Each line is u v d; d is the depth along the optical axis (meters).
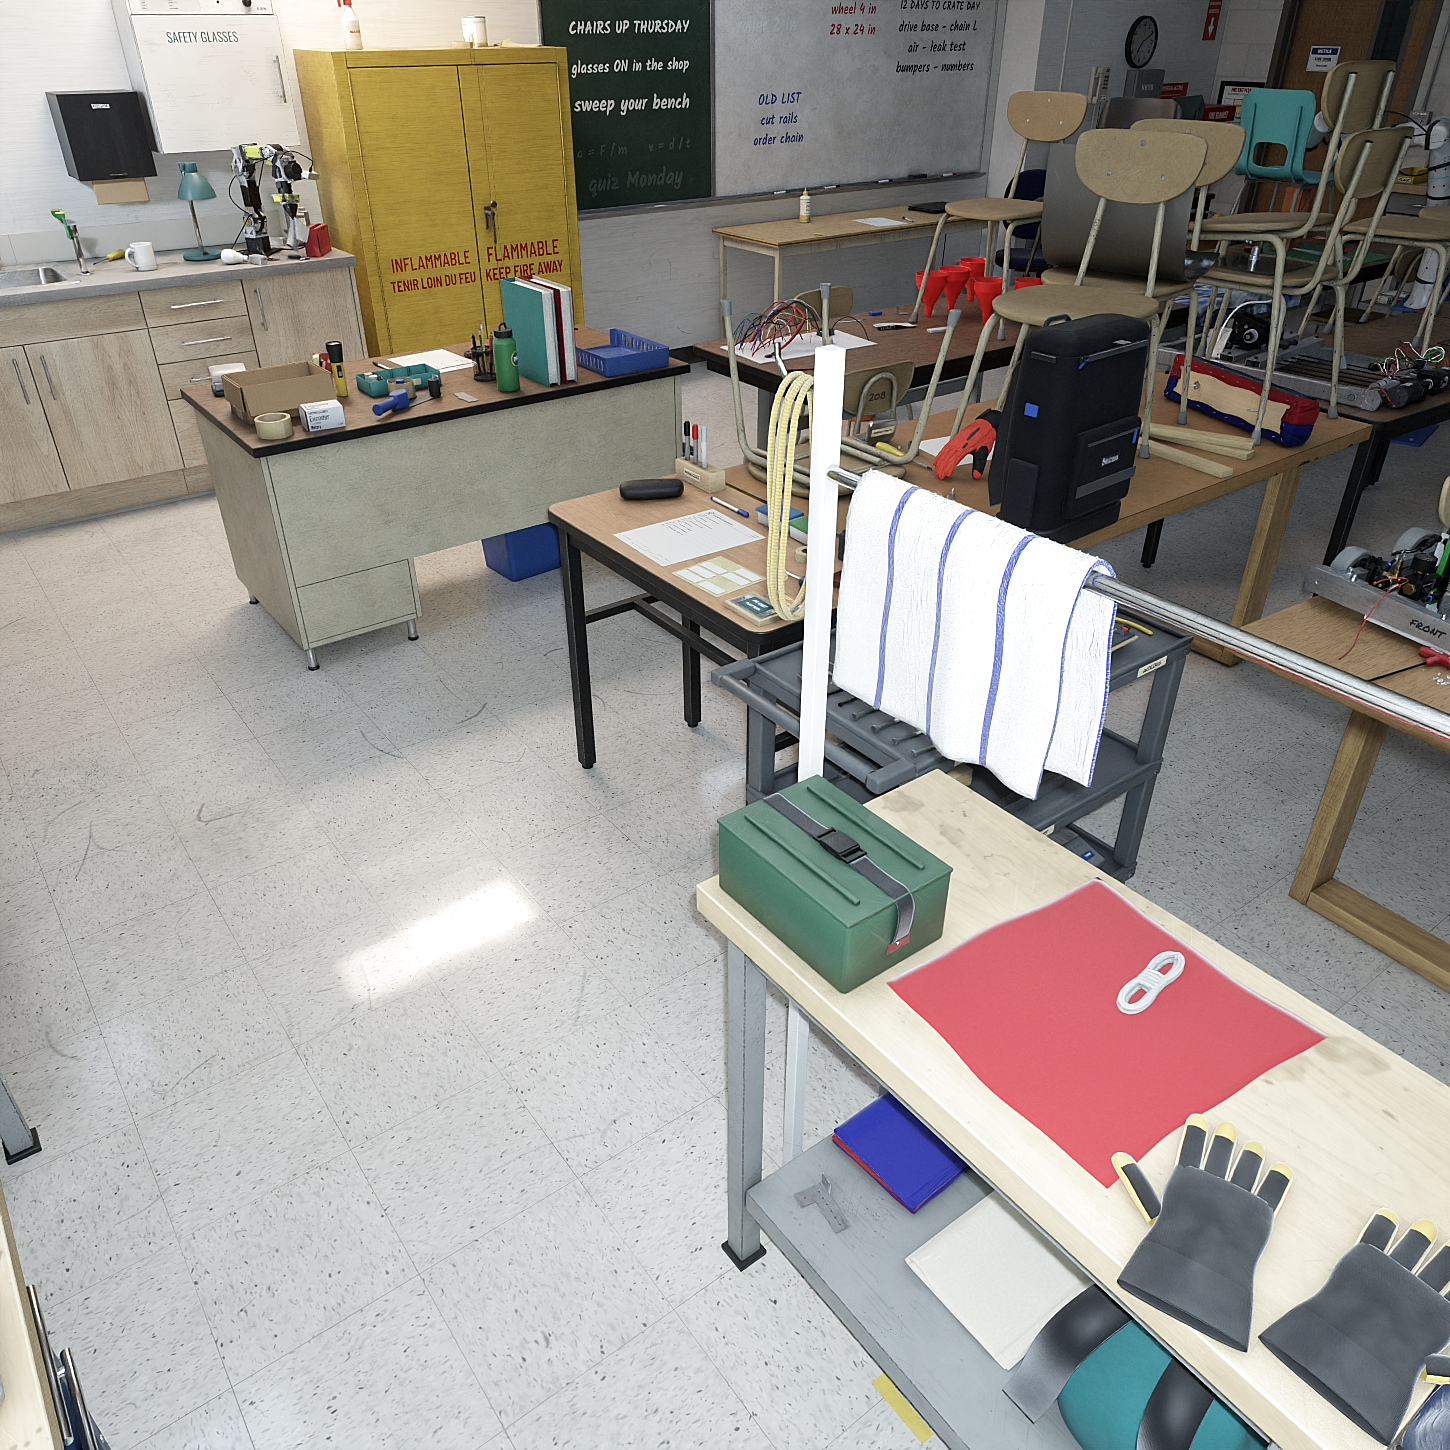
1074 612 1.141
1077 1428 1.437
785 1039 2.307
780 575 1.378
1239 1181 1.091
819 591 1.397
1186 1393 1.173
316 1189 2.013
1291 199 5.684
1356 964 2.489
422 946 2.538
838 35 6.416
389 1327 1.801
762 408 4.265
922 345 4.164
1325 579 2.304
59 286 4.241
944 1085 1.212
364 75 4.649
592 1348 1.773
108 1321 1.810
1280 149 7.979
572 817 2.946
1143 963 1.367
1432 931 2.578
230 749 3.219
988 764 1.243
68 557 4.359
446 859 2.799
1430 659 2.113
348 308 4.892
